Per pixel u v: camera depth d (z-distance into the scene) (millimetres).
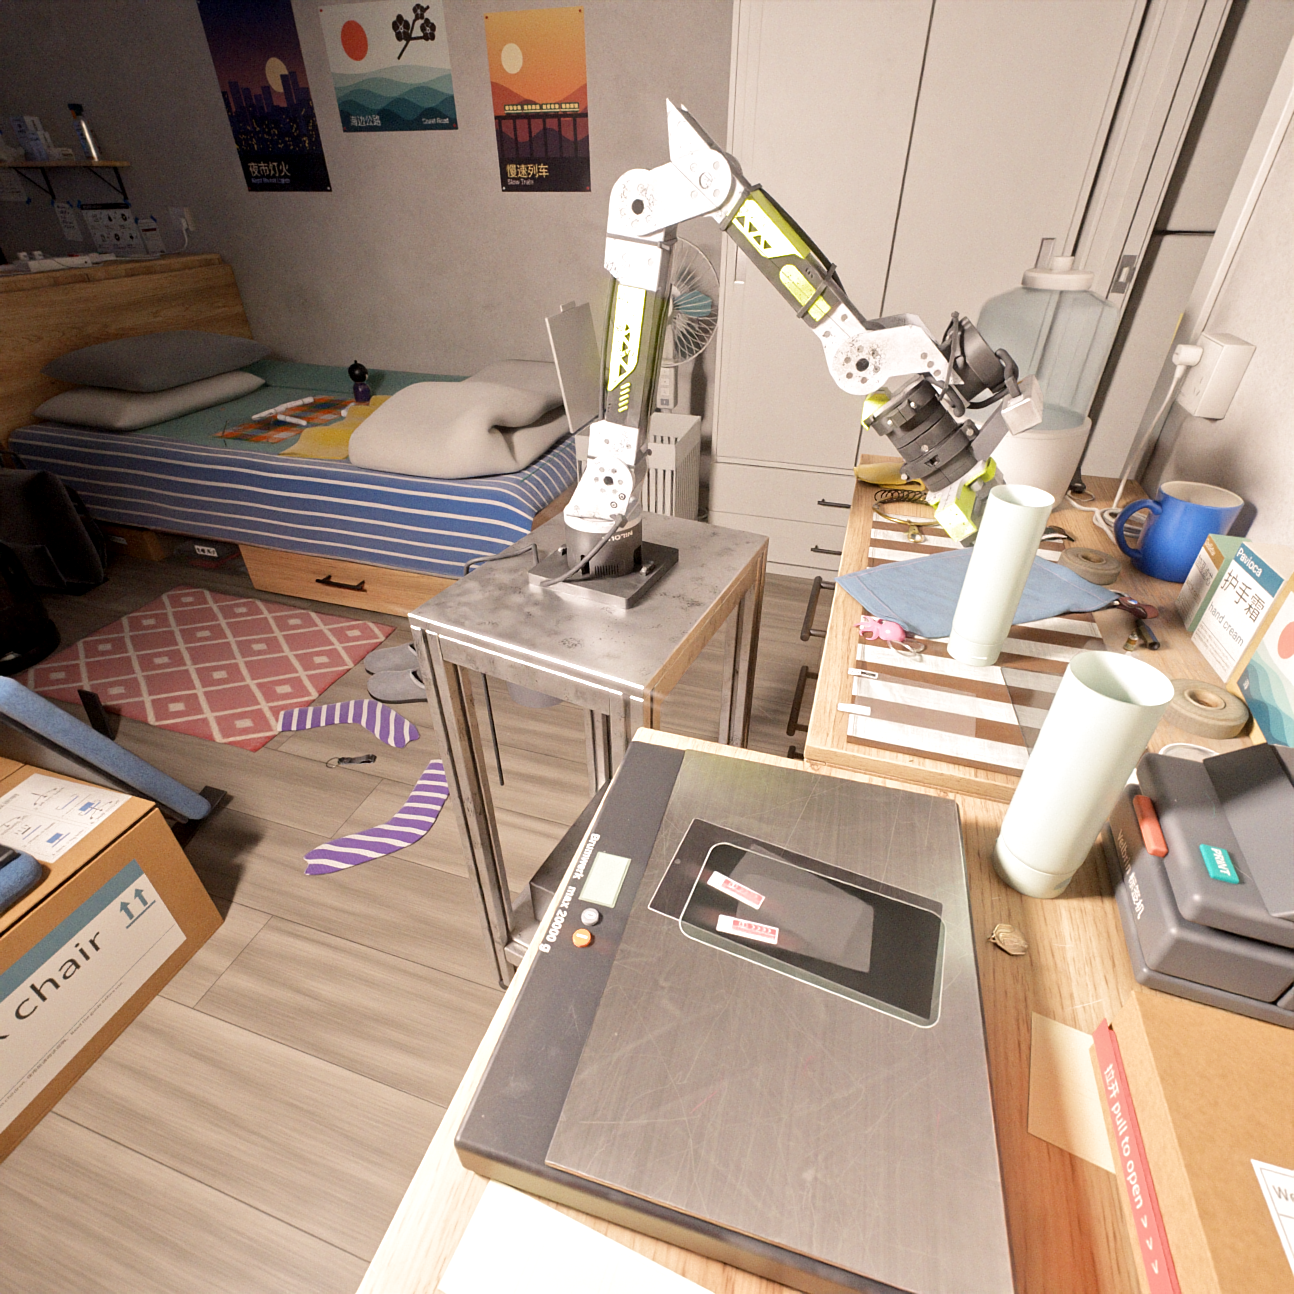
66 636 2158
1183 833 386
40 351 2419
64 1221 945
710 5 2097
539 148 2447
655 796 481
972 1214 283
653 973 370
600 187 2455
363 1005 1191
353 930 1310
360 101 2546
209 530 2259
